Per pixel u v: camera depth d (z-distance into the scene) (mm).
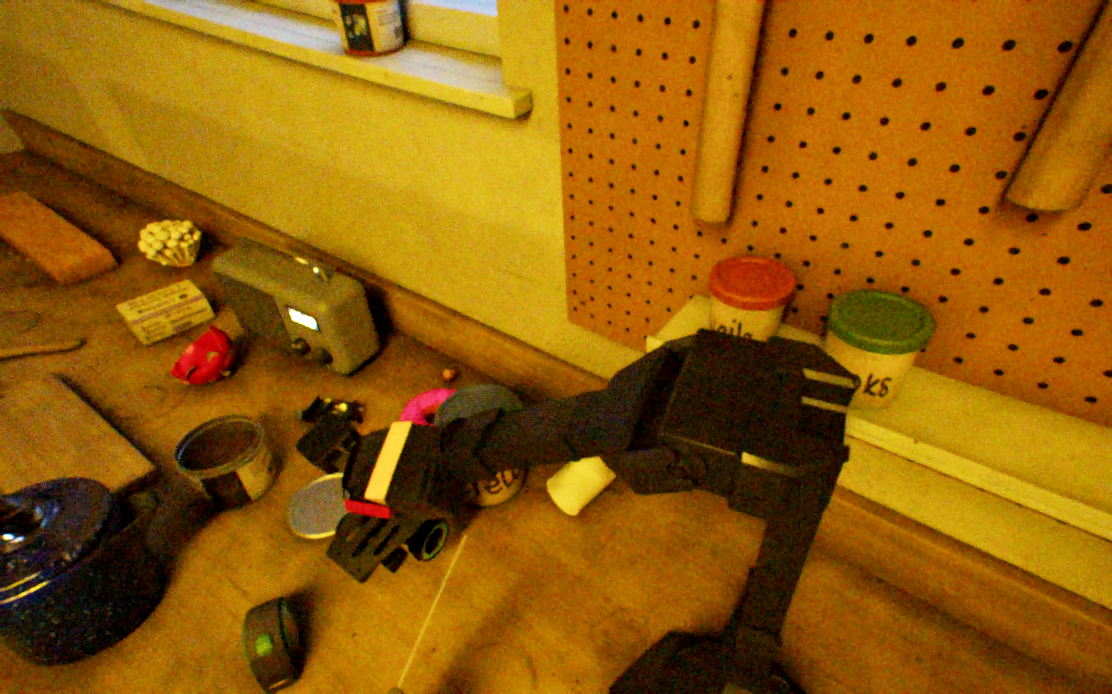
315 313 939
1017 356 520
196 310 1147
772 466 296
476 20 764
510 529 799
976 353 535
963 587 672
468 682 669
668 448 315
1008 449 499
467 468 448
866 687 653
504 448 420
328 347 978
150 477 892
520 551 776
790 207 558
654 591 729
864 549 723
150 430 972
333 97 910
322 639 714
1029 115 438
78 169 1634
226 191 1283
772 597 401
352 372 1033
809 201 546
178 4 993
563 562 761
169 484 892
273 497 862
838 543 741
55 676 715
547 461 410
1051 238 466
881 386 515
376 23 777
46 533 656
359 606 738
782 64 504
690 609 713
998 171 462
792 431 309
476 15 760
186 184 1376
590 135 645
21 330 1175
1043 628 644
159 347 1120
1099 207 444
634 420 351
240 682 689
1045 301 489
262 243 993
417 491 455
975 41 434
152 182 1412
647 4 543
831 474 316
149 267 1317
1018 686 655
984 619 679
